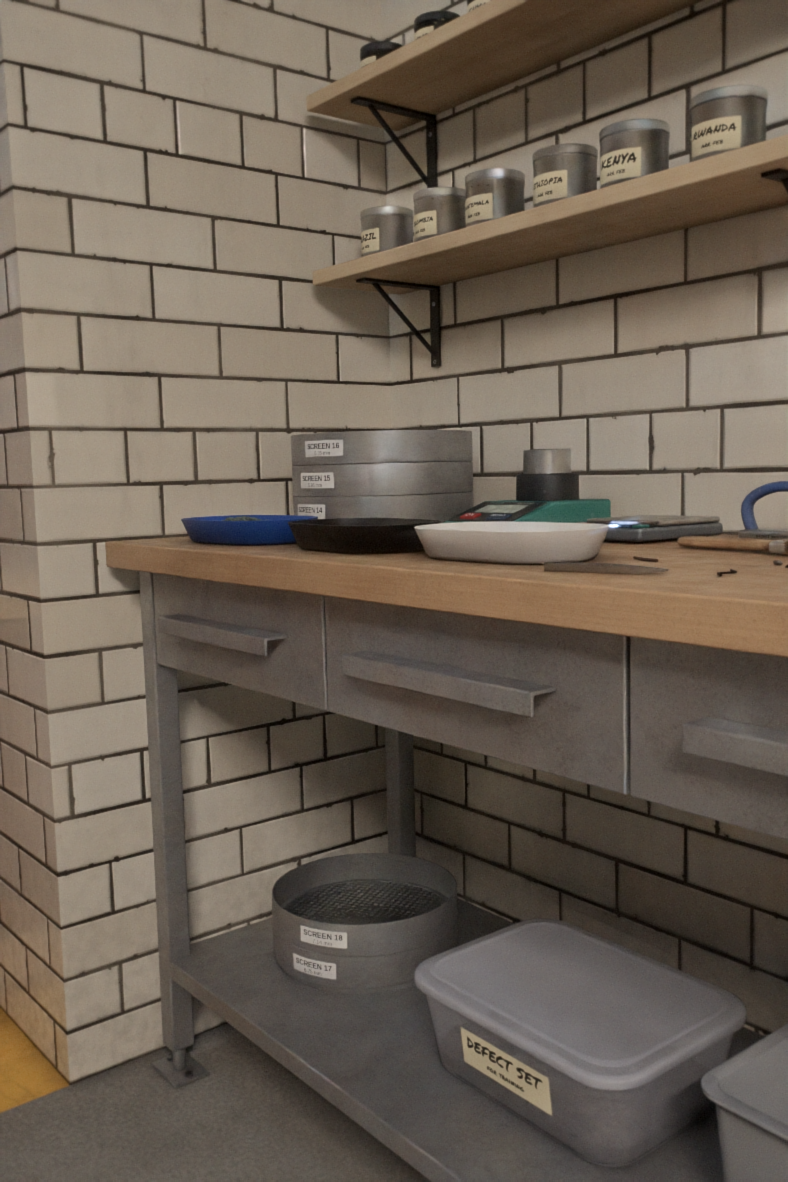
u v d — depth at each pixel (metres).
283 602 1.372
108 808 1.758
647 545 1.329
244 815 1.922
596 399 1.663
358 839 2.088
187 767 1.843
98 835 1.751
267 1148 1.576
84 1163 1.555
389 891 1.836
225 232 1.814
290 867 1.993
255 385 1.871
